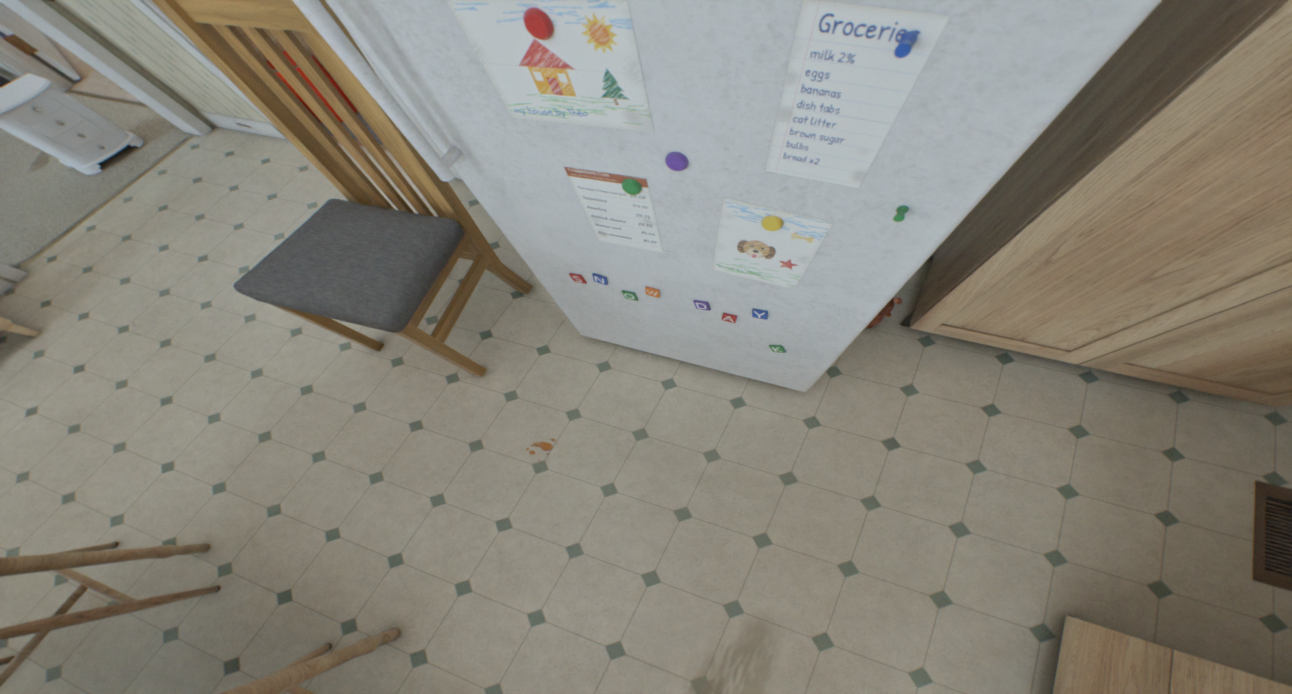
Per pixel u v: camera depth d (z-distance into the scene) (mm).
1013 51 333
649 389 1401
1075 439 1229
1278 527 1101
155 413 1518
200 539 1319
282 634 1191
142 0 1498
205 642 1199
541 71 483
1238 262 765
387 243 1091
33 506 1410
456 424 1406
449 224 1134
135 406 1537
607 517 1247
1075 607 1067
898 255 594
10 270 1818
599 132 546
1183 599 1056
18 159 2213
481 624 1160
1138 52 711
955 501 1189
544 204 746
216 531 1326
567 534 1237
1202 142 604
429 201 1173
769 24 367
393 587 1217
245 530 1319
